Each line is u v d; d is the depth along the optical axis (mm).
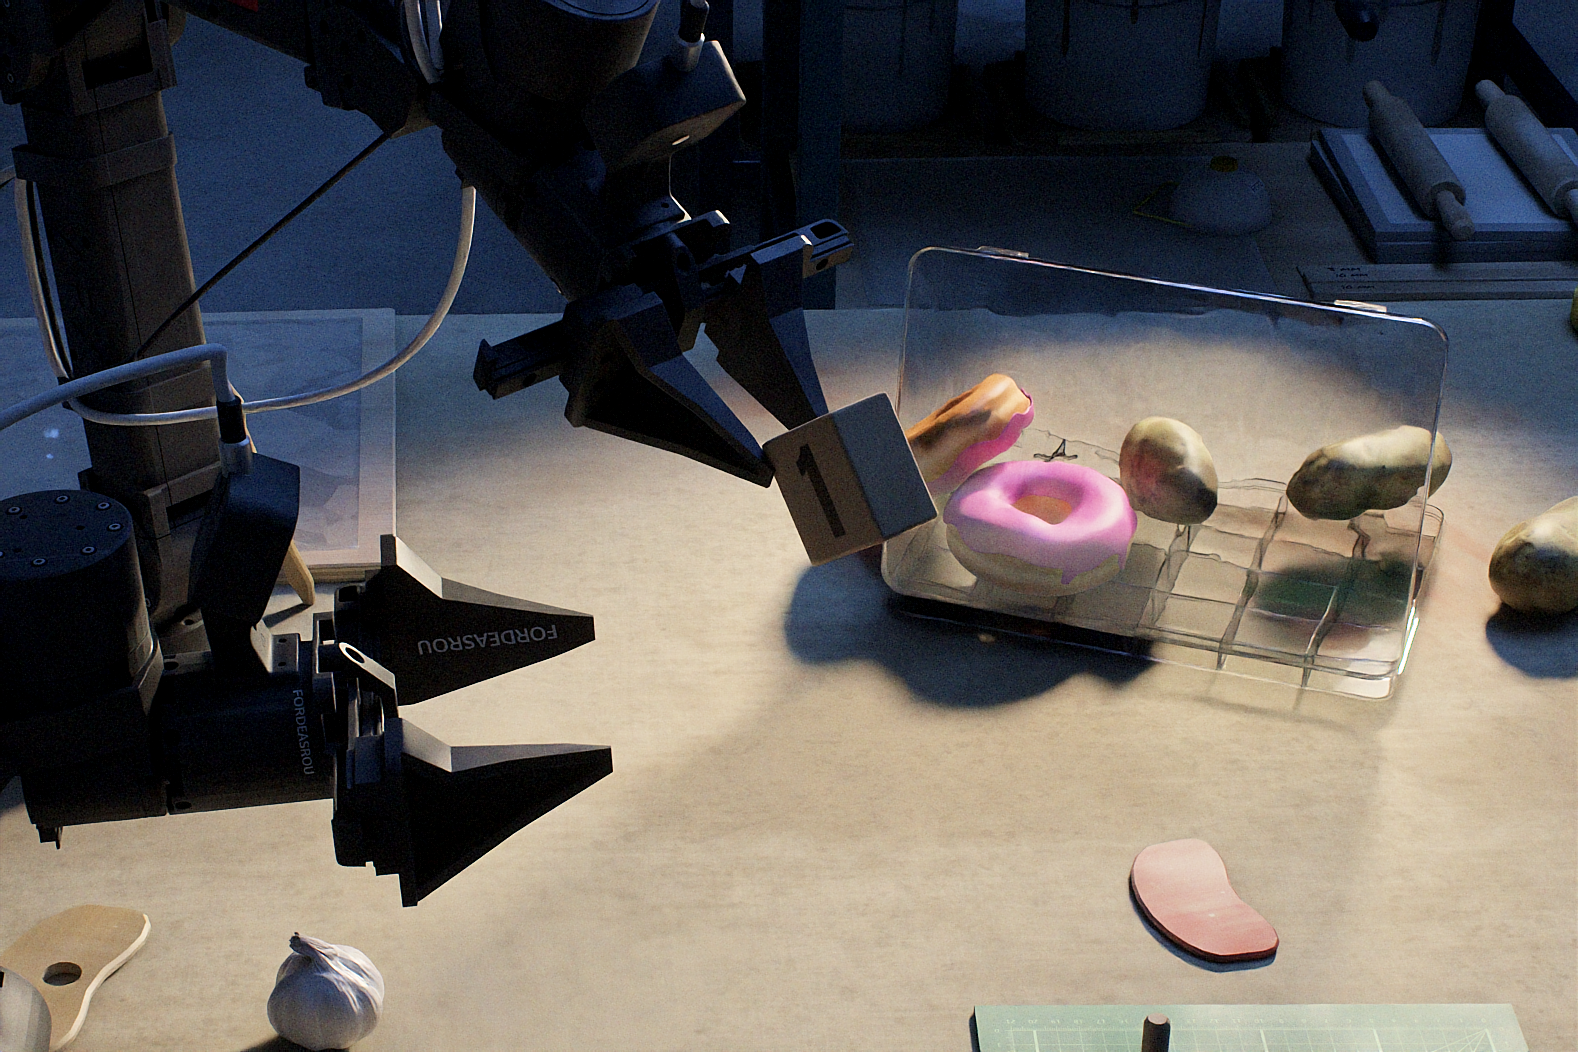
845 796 1545
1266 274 3393
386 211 4125
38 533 1073
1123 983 1417
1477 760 1585
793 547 1762
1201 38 4120
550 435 1876
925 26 4071
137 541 1508
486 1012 1389
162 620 1554
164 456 1499
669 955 1429
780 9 3594
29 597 1051
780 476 1157
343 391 1465
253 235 4048
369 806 1048
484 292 3909
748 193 4202
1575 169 3447
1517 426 1912
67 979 1405
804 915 1458
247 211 4116
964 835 1518
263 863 1486
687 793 1544
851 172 3620
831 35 3086
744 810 1533
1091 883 1485
